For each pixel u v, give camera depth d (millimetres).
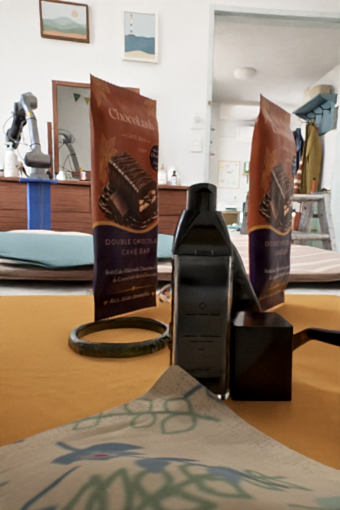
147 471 114
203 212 196
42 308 381
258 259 371
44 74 2777
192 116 2903
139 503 102
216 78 4226
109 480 110
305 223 2532
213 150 5102
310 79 4224
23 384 217
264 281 370
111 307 350
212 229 195
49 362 247
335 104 3670
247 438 167
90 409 190
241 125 8131
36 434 168
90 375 228
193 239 193
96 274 337
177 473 113
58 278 510
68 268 526
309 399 208
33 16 2740
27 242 790
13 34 2737
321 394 214
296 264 650
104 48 2804
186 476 112
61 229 2424
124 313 362
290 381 203
